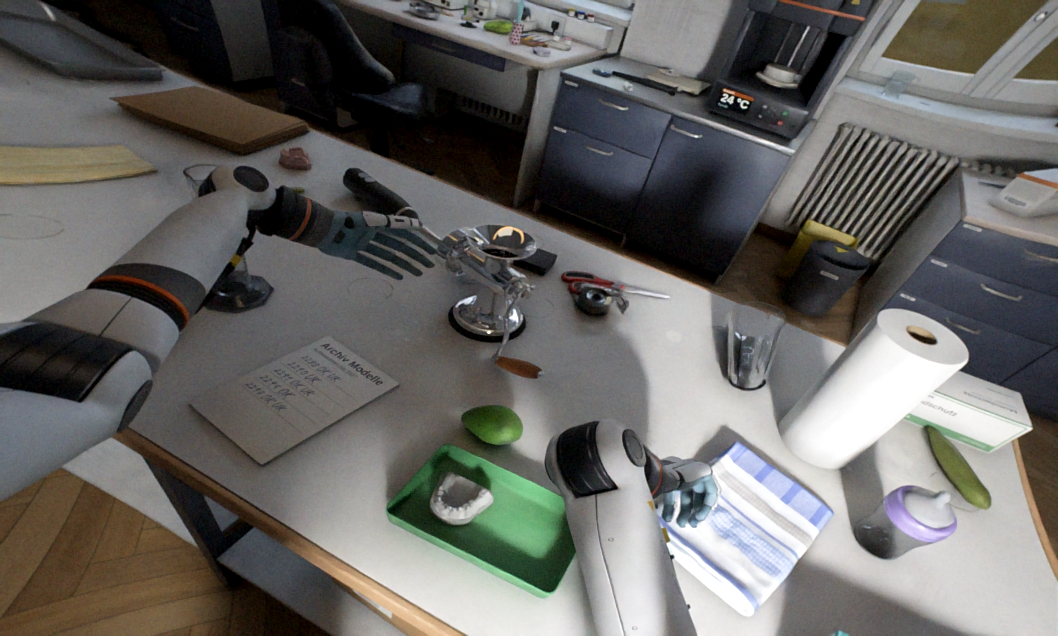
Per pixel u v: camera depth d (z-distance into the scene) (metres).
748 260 3.062
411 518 0.648
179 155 1.171
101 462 1.278
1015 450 0.956
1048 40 2.475
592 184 2.735
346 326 0.873
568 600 0.612
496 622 0.579
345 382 0.779
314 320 0.870
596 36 2.792
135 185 1.056
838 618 0.654
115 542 1.343
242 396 0.728
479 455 0.735
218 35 3.219
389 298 0.945
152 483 1.261
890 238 2.908
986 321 2.252
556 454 0.467
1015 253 2.068
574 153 2.677
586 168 2.697
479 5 2.804
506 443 0.725
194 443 0.668
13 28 1.406
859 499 0.803
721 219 2.550
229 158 1.201
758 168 2.341
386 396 0.781
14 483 0.306
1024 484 0.895
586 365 0.911
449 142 3.496
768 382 0.968
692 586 0.652
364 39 3.065
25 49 1.288
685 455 0.804
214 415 0.697
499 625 0.578
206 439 0.676
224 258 0.549
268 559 1.185
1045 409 2.372
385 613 1.100
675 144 2.436
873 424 0.750
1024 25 2.481
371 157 1.328
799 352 1.054
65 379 0.373
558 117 2.602
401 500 0.654
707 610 0.633
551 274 1.096
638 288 1.118
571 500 0.464
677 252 2.752
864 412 0.740
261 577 1.154
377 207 1.095
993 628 0.691
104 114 1.232
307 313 0.879
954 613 0.692
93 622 1.230
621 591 0.412
